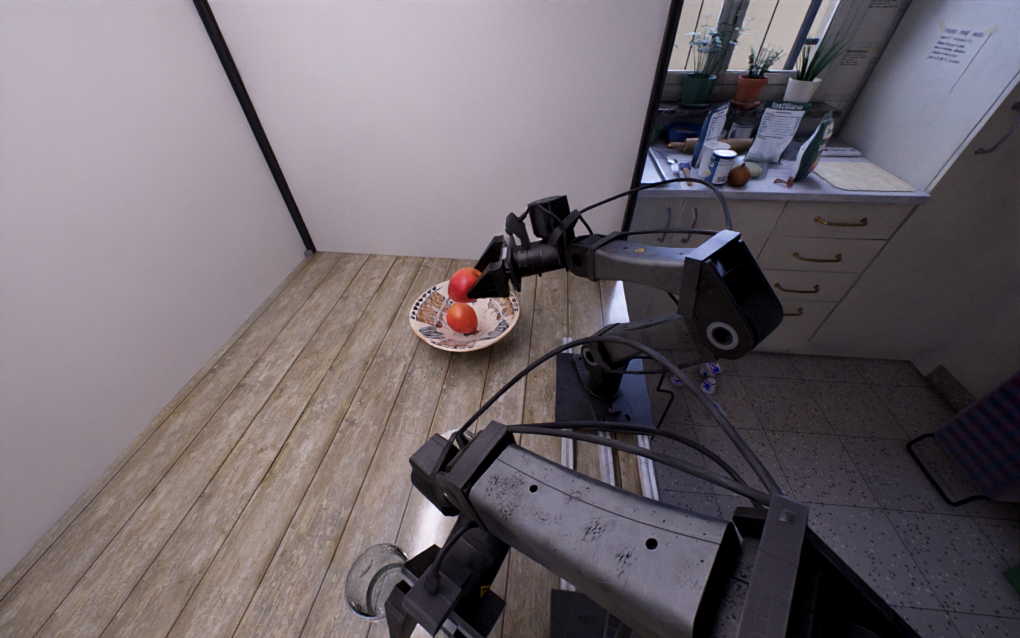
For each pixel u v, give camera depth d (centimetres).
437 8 74.8
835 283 152.2
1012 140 112.1
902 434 156.4
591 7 72.0
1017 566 116.6
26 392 56.1
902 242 137.5
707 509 135.5
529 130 88.5
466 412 75.1
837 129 165.0
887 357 186.3
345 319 96.4
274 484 64.8
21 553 56.8
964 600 114.9
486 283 69.6
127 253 68.3
